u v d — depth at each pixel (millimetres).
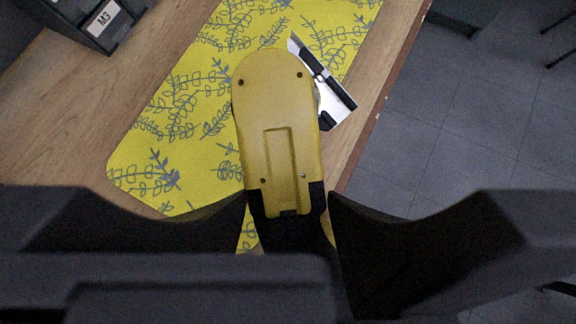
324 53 292
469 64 1227
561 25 1254
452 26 1280
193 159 266
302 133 127
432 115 1166
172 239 60
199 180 259
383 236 68
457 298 50
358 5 308
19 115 302
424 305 55
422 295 52
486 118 1145
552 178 1052
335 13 307
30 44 332
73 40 329
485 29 1277
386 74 284
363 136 265
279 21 309
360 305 93
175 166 265
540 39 1240
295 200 132
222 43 306
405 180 1091
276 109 126
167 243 58
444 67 1232
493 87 1185
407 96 1202
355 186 1098
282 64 124
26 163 283
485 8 1081
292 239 130
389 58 289
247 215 245
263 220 131
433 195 1066
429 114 1169
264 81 125
